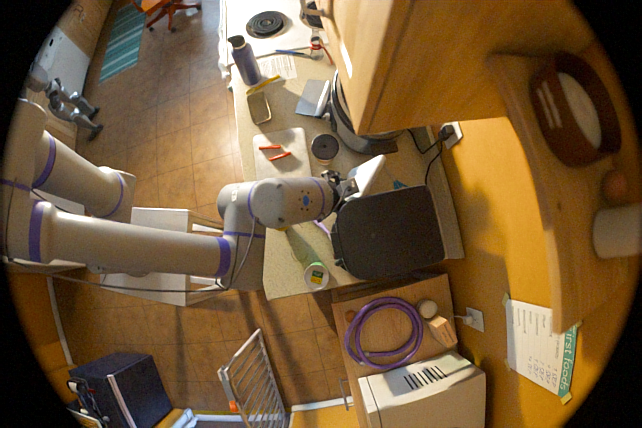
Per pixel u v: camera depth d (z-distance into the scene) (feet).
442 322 2.763
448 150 2.730
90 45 6.520
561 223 0.771
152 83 6.740
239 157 6.386
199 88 6.670
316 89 3.354
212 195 6.265
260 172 3.216
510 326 1.957
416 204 2.163
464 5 0.629
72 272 5.960
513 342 1.897
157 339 5.767
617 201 0.685
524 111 0.830
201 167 6.359
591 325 0.998
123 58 6.928
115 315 5.824
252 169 3.252
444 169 2.926
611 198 0.706
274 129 3.320
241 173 6.333
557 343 1.306
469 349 2.842
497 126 1.813
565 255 0.755
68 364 5.253
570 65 0.733
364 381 2.904
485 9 0.636
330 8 1.429
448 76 1.076
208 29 6.988
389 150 2.834
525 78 0.853
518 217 1.785
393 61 0.937
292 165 3.226
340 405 5.308
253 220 2.082
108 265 1.374
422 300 3.157
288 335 5.833
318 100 3.316
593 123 0.691
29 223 0.908
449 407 2.156
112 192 2.381
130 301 5.892
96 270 2.406
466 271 2.803
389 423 2.146
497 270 2.173
